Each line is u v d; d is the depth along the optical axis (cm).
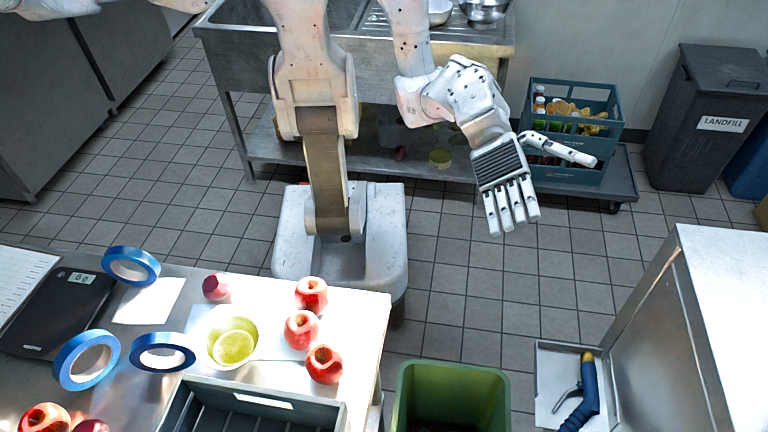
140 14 306.3
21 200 257.4
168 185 262.4
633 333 98.3
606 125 205.8
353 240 204.9
